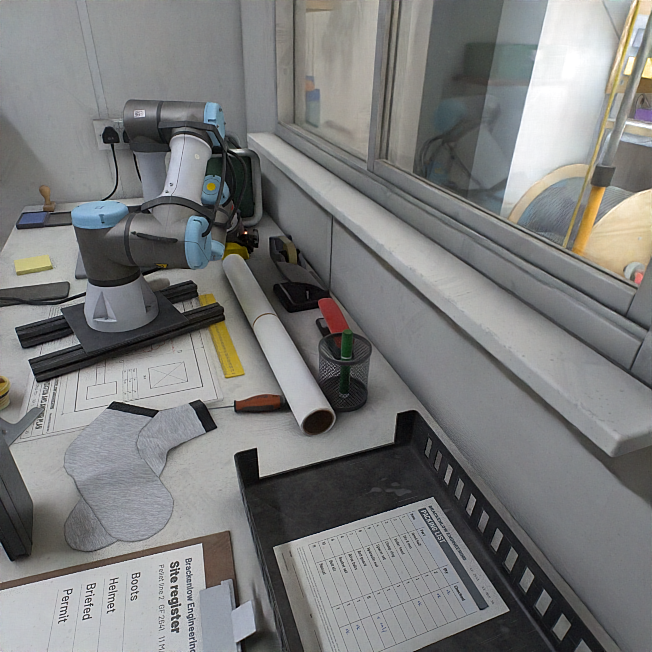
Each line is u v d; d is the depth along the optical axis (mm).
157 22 1445
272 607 453
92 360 820
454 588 504
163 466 637
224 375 812
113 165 1597
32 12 1335
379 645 455
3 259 1188
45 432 687
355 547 541
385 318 870
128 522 561
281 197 1403
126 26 1424
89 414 722
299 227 1282
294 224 1322
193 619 471
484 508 533
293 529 560
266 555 531
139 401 750
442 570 521
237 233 1109
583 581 512
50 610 474
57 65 1413
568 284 477
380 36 740
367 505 591
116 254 786
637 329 408
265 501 592
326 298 936
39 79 1415
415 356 786
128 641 452
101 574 507
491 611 485
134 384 785
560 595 440
